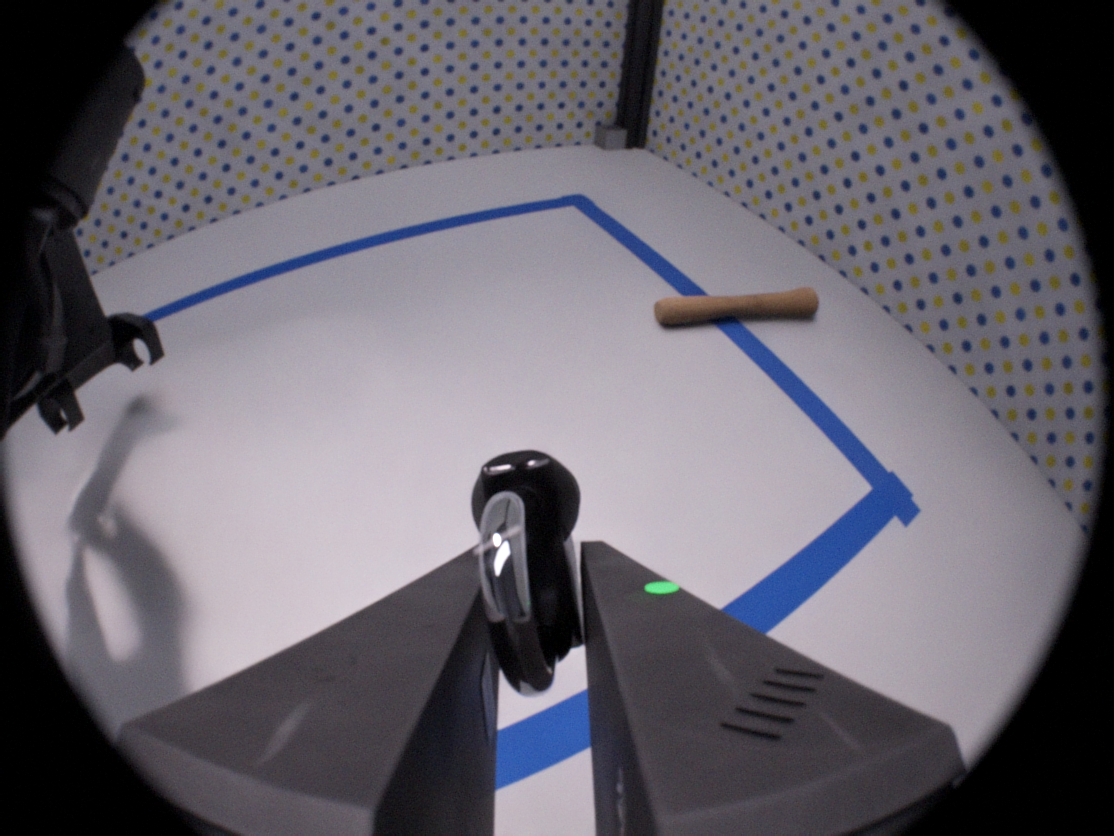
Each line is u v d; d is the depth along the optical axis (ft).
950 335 1.298
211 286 1.392
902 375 1.280
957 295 1.227
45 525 0.699
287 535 0.826
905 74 1.061
